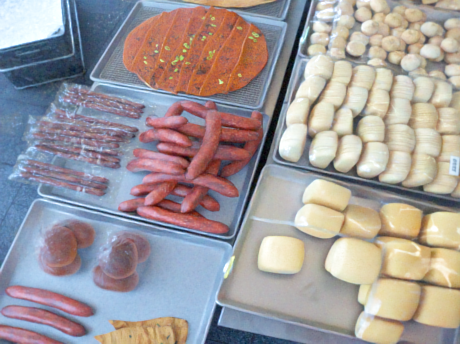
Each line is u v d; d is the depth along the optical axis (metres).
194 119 1.092
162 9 1.269
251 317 0.826
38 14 1.687
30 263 0.911
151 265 0.917
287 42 1.229
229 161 1.037
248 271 0.866
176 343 0.835
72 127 0.998
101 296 0.882
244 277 0.860
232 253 0.847
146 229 0.939
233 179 1.015
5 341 0.819
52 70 1.849
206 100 1.110
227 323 0.819
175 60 1.131
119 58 1.187
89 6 2.185
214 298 0.858
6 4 1.721
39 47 1.670
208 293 0.891
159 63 1.125
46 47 1.684
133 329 0.835
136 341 0.821
